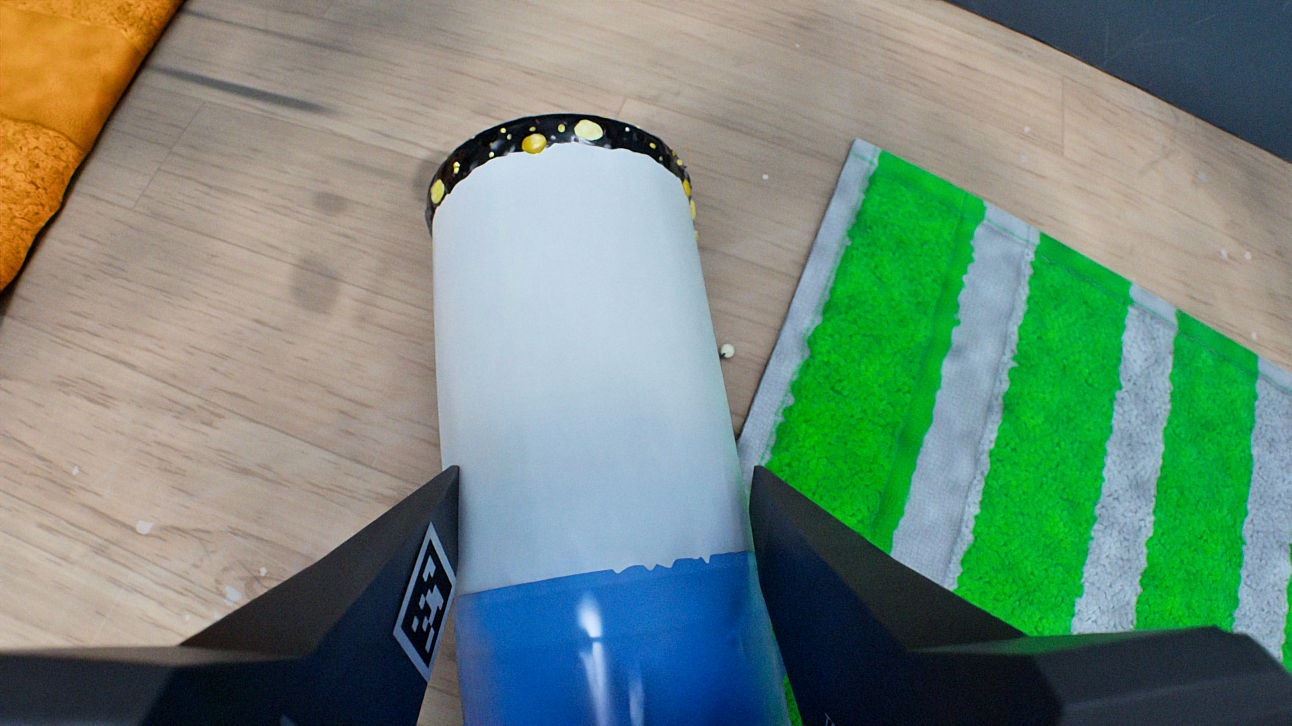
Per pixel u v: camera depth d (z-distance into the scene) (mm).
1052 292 206
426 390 176
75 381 164
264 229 185
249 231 185
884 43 237
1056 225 220
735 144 213
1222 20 211
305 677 66
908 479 179
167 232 182
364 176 195
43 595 146
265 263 182
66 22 184
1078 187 227
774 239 203
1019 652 55
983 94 235
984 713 58
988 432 187
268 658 60
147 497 157
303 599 76
